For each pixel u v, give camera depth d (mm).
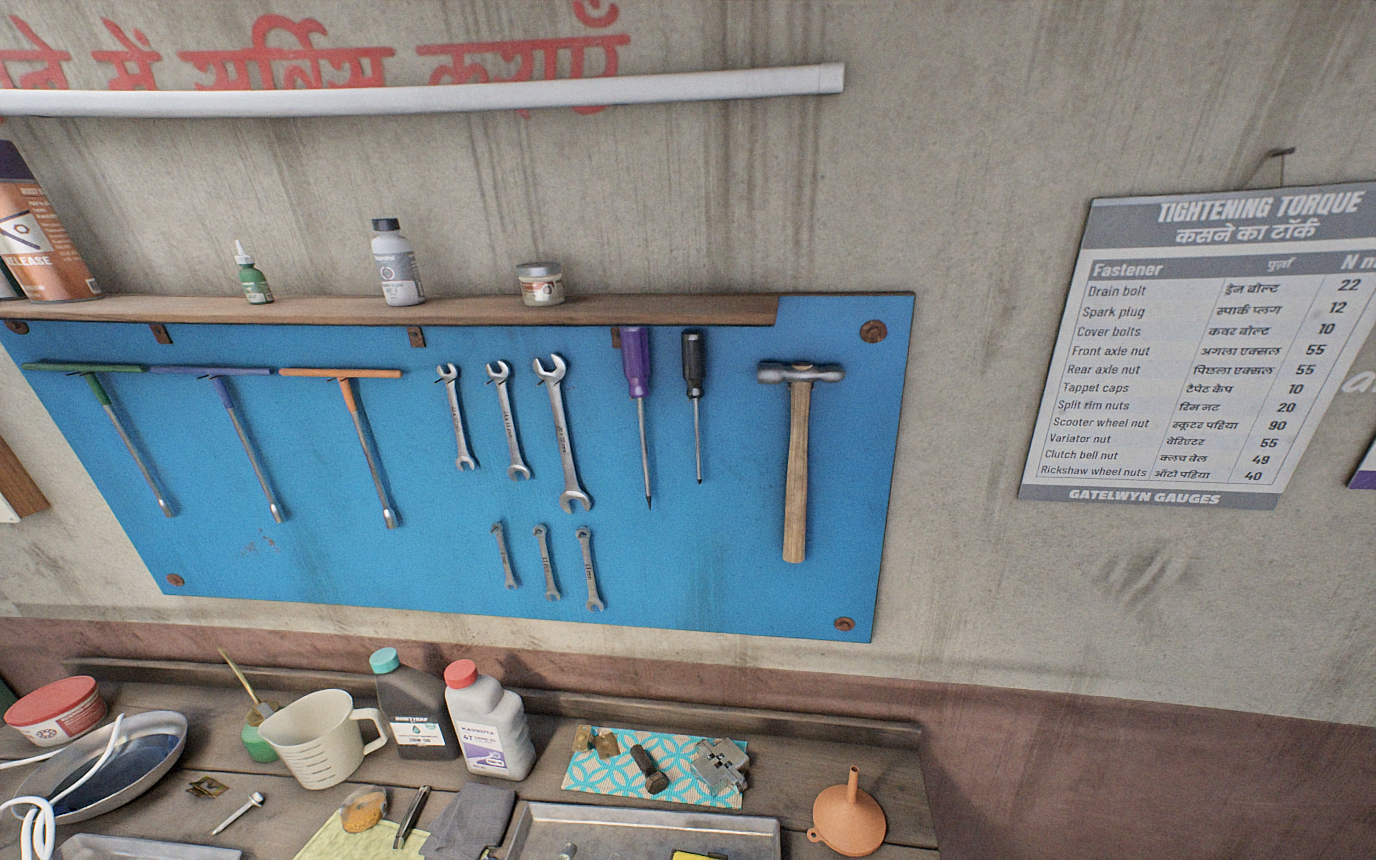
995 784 1122
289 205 789
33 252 775
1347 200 629
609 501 918
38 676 1365
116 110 737
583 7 642
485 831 946
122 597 1209
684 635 1053
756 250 735
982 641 969
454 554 1014
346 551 1046
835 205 699
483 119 708
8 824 1032
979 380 772
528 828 961
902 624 975
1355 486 763
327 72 709
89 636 1280
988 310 730
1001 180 665
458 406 863
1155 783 1061
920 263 716
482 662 1161
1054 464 801
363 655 1200
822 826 938
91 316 760
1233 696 950
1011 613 936
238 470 992
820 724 1071
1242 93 607
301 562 1074
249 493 1013
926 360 769
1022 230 685
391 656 1001
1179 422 753
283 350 873
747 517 897
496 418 877
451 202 758
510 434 869
